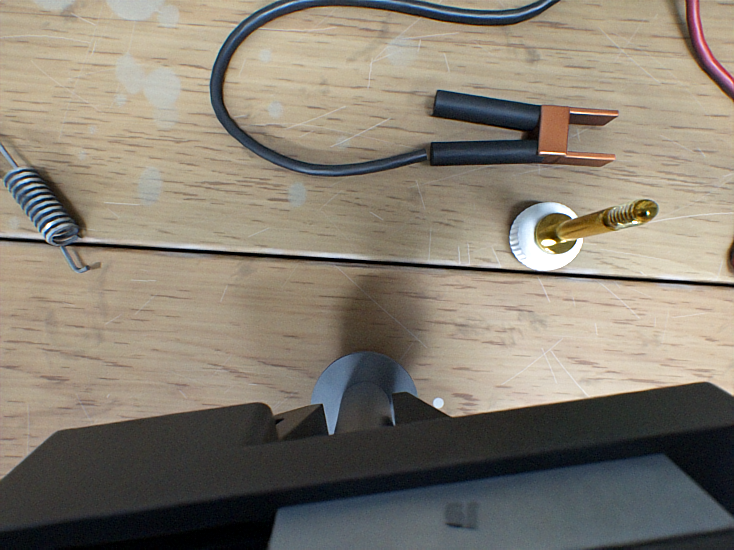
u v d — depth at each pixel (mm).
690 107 133
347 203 133
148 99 132
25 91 132
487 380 134
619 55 133
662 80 133
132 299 133
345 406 100
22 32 132
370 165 128
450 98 123
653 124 133
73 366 133
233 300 133
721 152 134
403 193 133
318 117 133
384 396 111
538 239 120
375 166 128
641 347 134
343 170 128
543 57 133
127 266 133
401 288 134
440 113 127
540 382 134
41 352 133
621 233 134
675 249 134
